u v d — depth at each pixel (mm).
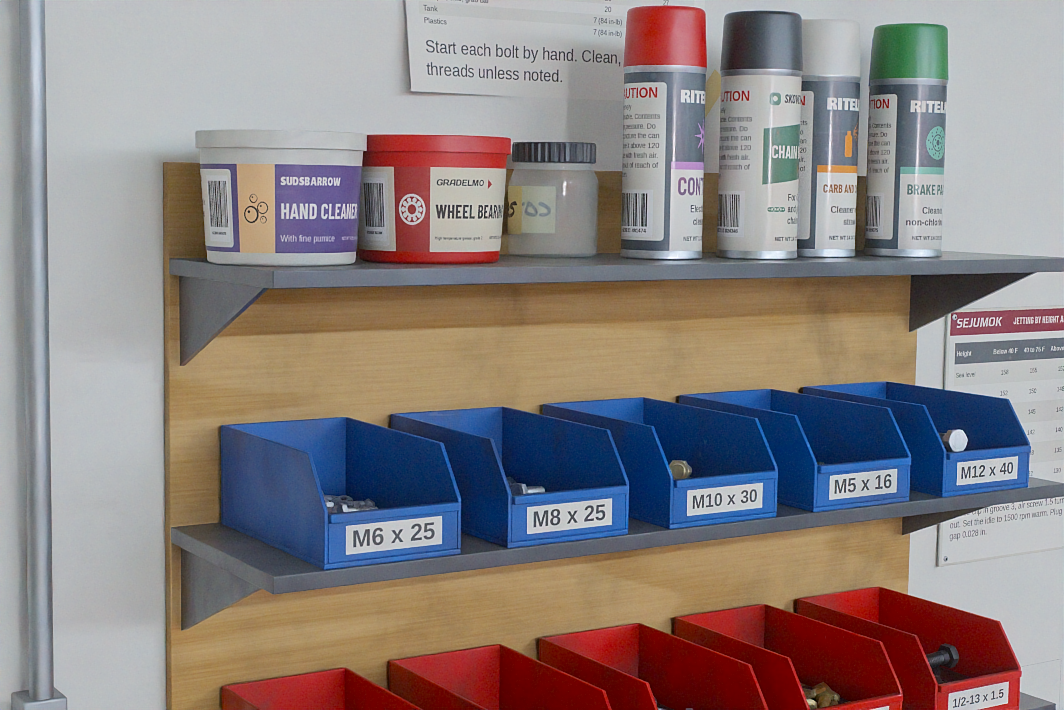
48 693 1225
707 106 1528
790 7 1571
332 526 1144
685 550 1543
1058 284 1795
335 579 1147
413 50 1358
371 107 1354
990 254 1562
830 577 1640
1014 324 1757
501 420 1417
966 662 1570
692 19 1338
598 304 1469
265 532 1224
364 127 1352
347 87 1341
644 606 1524
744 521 1333
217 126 1287
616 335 1482
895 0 1639
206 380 1285
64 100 1224
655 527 1303
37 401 1202
